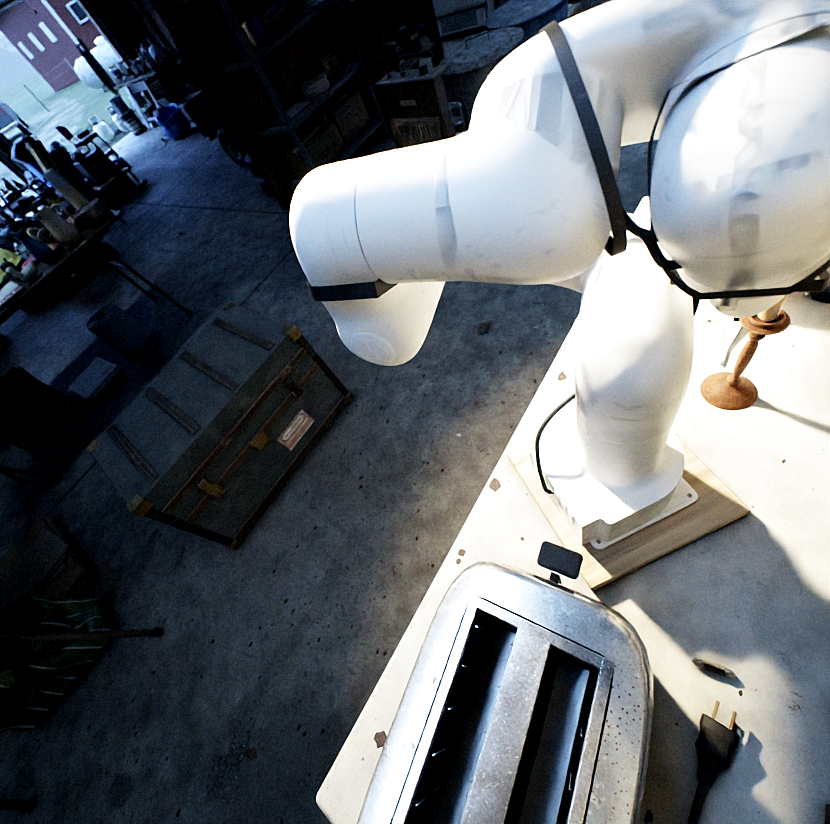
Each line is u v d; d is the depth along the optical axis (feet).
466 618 1.010
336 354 6.986
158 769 4.293
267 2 9.057
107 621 5.449
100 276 13.535
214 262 10.888
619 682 0.845
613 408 0.972
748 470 1.505
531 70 0.620
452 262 0.742
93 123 27.519
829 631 1.206
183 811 3.994
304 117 9.183
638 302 0.918
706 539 1.436
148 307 10.810
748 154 0.494
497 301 6.307
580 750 0.903
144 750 4.454
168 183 16.886
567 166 0.603
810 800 1.052
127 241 14.569
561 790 0.949
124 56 25.707
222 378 4.871
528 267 0.689
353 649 4.257
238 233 11.387
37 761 4.830
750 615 1.286
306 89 9.537
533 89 0.616
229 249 11.006
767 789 1.087
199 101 14.579
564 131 0.602
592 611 0.930
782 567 1.322
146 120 24.036
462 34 13.947
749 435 1.568
